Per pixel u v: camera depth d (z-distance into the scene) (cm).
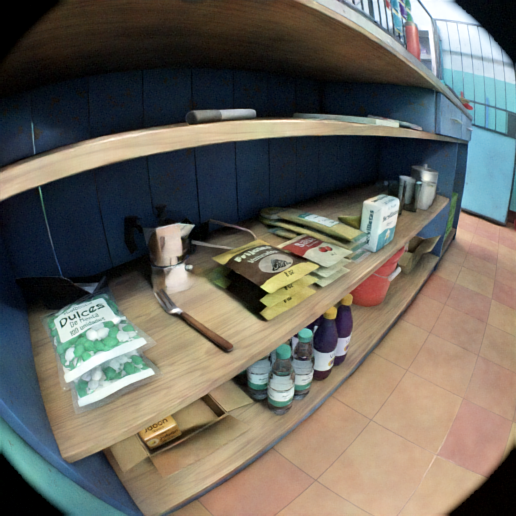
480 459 45.3
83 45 26.3
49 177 16.1
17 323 35.9
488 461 43.2
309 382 66.0
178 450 47.4
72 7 14.2
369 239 69.5
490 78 175.3
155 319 49.5
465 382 73.4
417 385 77.6
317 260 56.6
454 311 108.7
